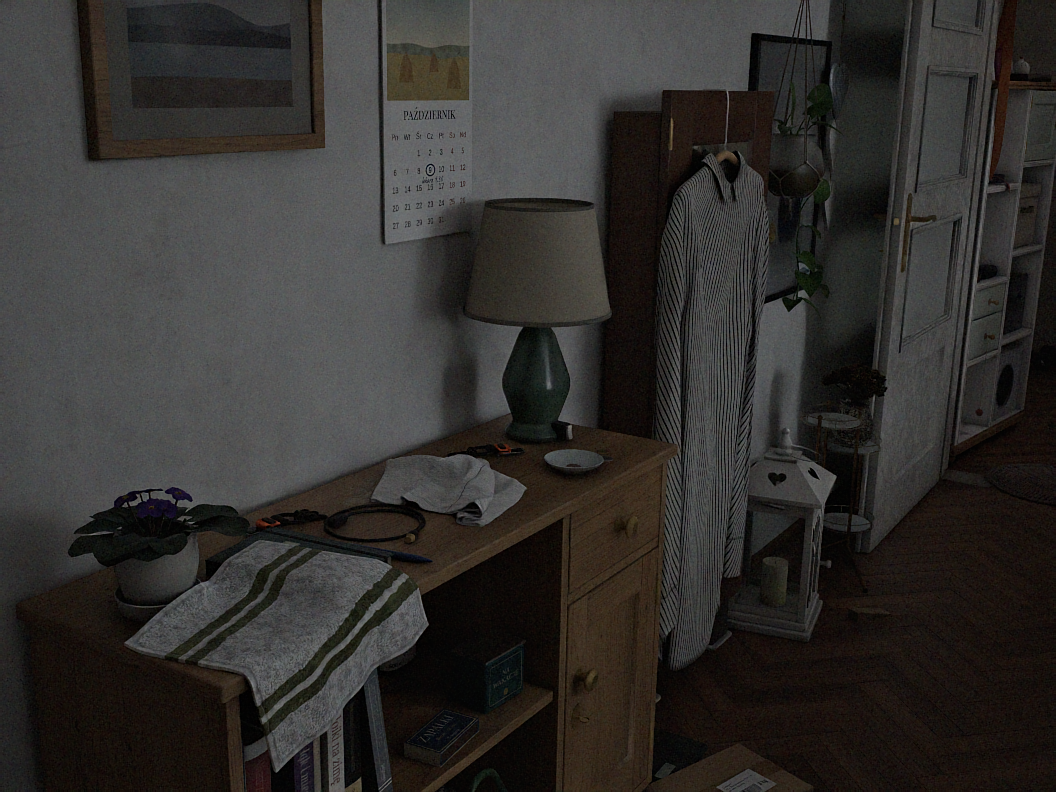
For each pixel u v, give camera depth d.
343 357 1.903
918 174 3.518
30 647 1.466
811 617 3.226
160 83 1.505
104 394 1.526
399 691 1.885
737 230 2.644
